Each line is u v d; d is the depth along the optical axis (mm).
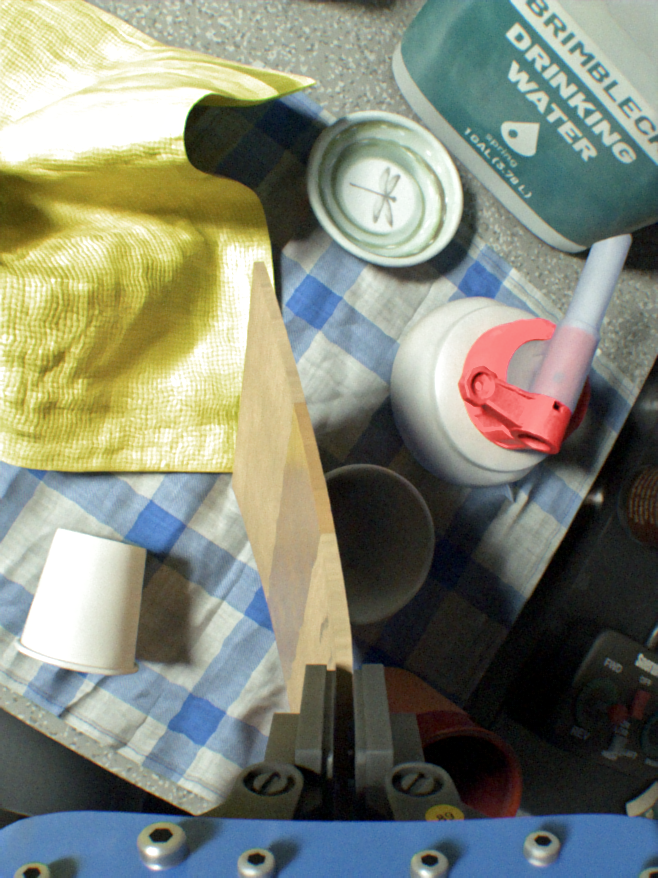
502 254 400
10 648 318
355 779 115
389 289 377
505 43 286
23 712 321
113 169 270
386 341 377
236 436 325
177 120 243
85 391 289
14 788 906
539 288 407
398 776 110
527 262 405
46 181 293
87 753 330
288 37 362
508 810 285
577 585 486
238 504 347
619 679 458
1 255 260
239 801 101
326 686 141
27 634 283
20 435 284
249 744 353
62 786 927
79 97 279
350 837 73
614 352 424
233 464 342
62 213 324
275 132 359
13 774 907
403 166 370
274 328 224
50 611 280
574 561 484
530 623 474
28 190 315
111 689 333
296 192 362
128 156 259
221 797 348
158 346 316
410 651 380
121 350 296
